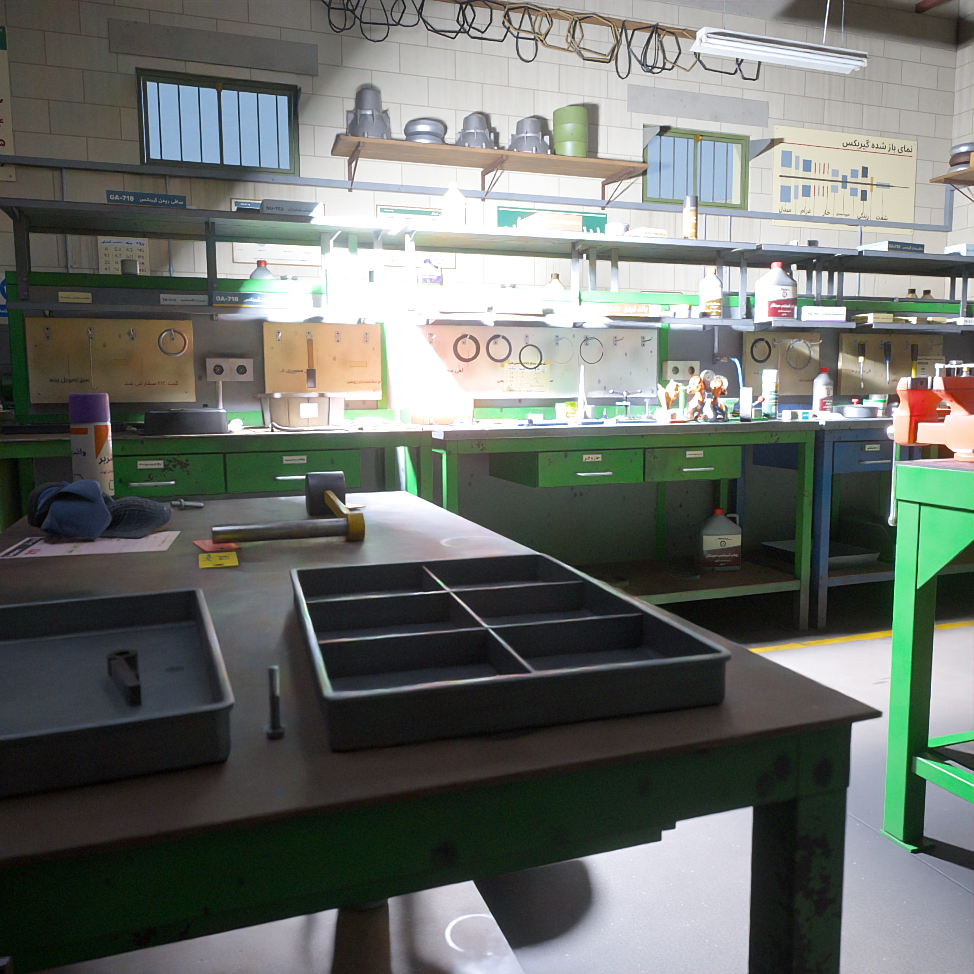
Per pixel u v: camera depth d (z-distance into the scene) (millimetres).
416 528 1268
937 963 1461
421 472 2863
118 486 2555
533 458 3038
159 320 3092
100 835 390
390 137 5418
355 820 438
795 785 533
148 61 5215
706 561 3626
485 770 454
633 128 6340
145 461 2573
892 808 1859
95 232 3264
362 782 441
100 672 608
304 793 430
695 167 6584
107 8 5113
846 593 4119
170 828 396
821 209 6962
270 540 1129
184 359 3134
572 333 3643
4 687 578
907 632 1798
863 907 1621
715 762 510
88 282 3030
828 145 6922
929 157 7288
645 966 1460
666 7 6331
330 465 2762
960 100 7254
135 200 2892
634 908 1624
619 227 3833
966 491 1638
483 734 502
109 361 3051
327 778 446
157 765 450
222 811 412
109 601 709
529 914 1607
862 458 3488
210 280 3159
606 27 6188
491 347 3527
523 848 472
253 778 447
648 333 3765
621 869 1756
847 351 4138
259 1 5391
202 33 5293
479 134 5578
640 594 3228
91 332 2983
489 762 464
